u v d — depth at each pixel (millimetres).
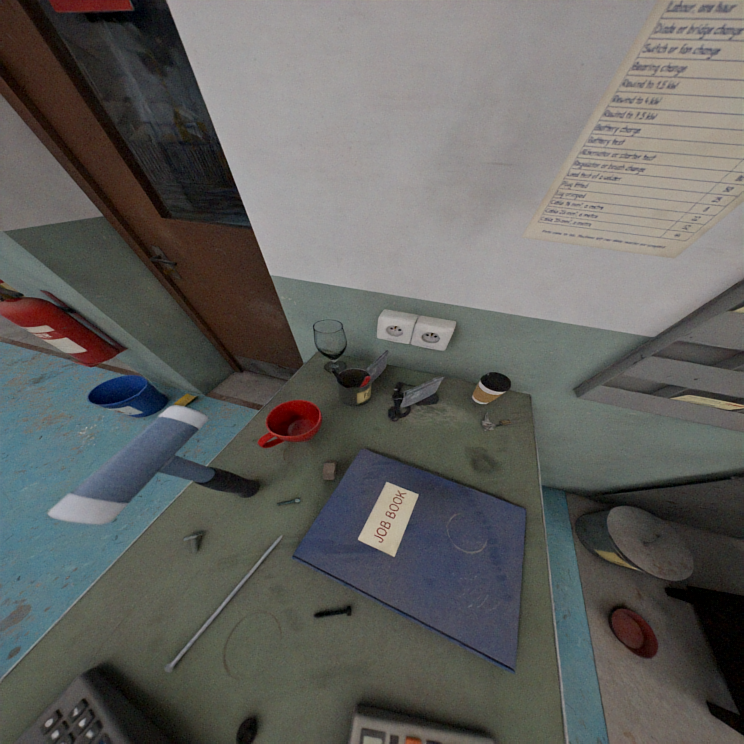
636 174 291
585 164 295
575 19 223
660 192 298
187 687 279
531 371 615
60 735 239
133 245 1000
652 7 209
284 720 266
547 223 354
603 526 1002
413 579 341
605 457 876
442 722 270
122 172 775
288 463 479
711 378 459
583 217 337
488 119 287
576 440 833
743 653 758
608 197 314
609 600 976
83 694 259
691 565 890
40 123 694
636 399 556
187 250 978
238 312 1236
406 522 393
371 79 286
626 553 907
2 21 550
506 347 572
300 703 275
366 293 552
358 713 261
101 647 298
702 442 664
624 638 897
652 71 233
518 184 328
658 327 436
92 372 1767
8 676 279
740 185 276
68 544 1032
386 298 548
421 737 253
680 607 970
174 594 335
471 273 447
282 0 257
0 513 1103
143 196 822
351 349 748
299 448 503
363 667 296
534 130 284
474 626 310
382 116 309
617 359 516
